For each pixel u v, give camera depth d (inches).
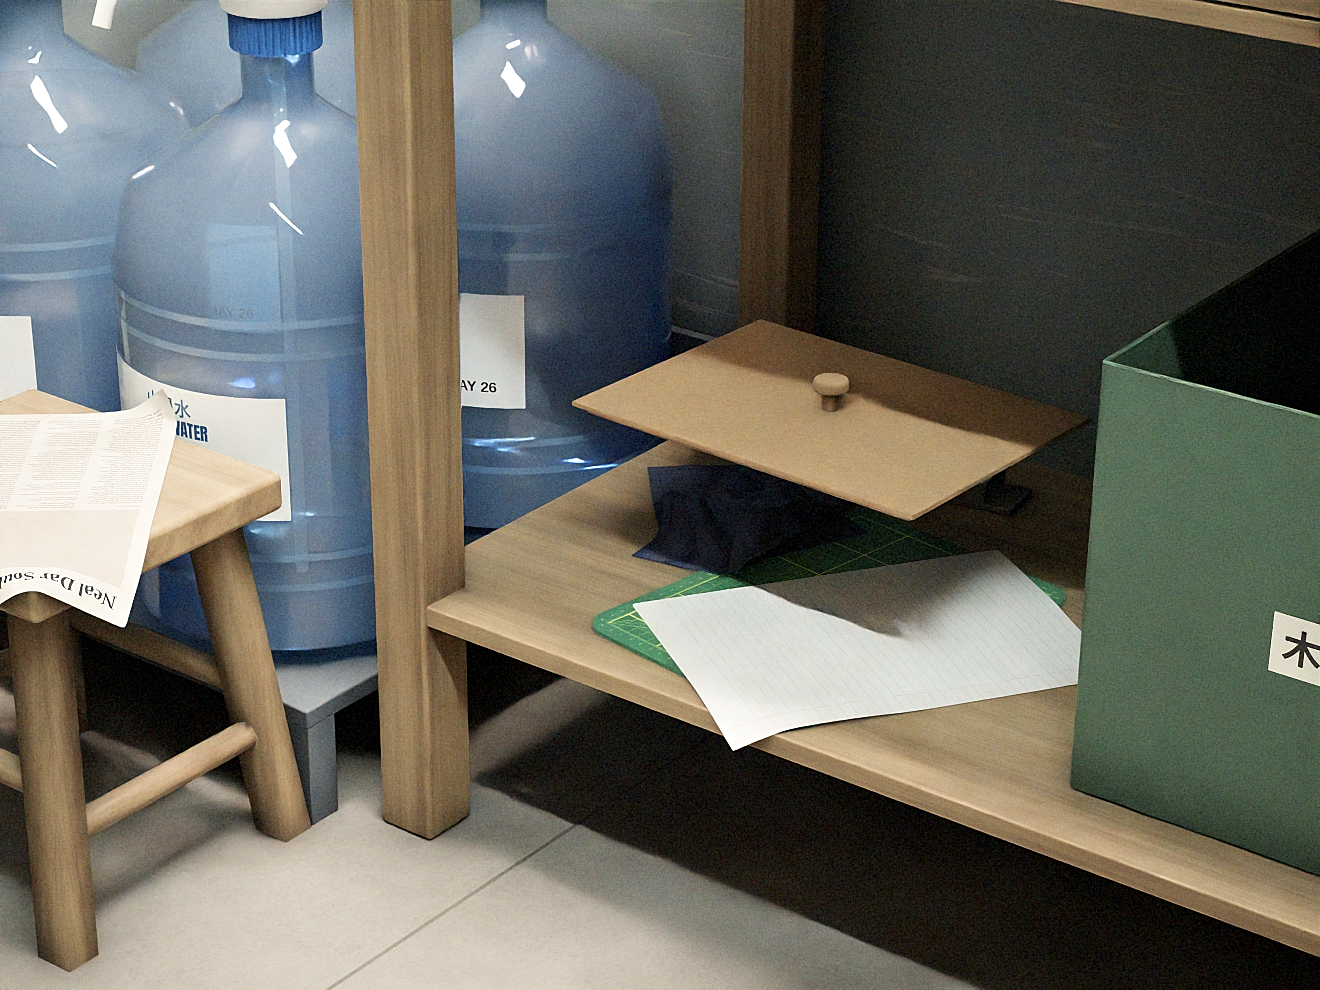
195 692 92.46
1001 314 90.95
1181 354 70.14
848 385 79.43
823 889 81.73
